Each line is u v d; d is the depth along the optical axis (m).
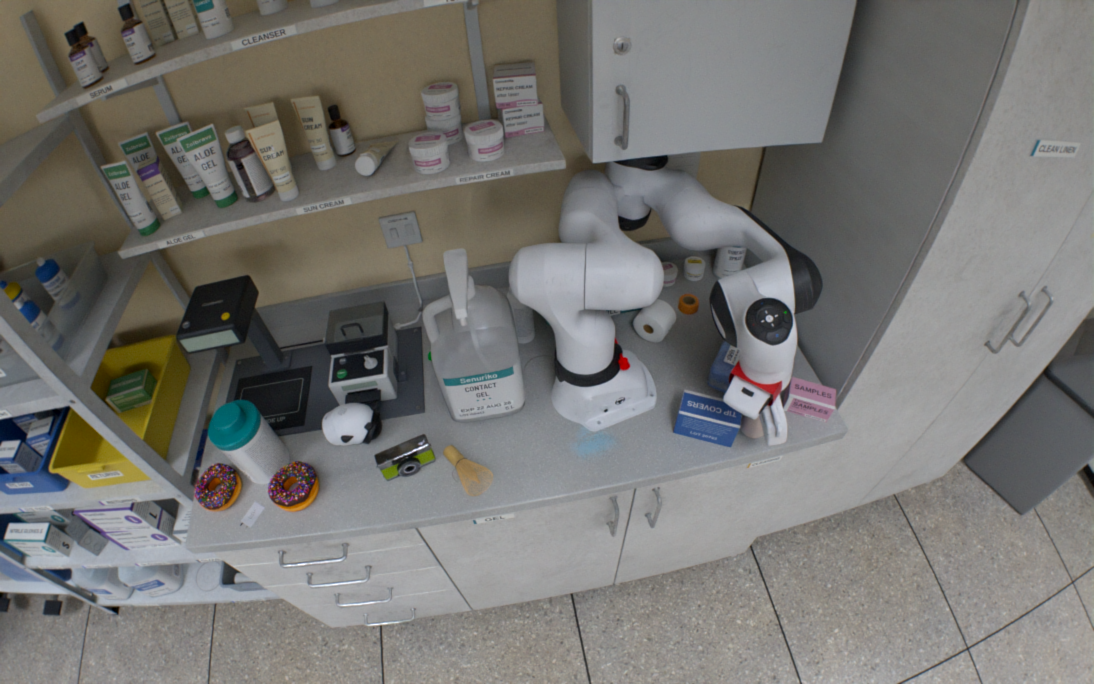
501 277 1.330
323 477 1.020
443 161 0.873
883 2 0.662
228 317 0.922
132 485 1.022
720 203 0.907
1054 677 1.169
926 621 1.436
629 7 0.671
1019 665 1.244
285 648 1.578
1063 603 1.333
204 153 0.813
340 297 1.288
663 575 1.683
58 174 0.891
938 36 0.579
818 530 1.720
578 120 0.896
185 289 1.195
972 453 1.742
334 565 1.129
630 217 1.071
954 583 1.500
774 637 1.498
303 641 1.595
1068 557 1.441
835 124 0.882
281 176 0.834
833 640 1.459
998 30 0.473
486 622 1.624
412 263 1.255
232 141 0.799
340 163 0.944
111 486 1.021
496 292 0.975
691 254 1.374
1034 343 1.049
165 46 0.708
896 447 1.317
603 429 1.051
